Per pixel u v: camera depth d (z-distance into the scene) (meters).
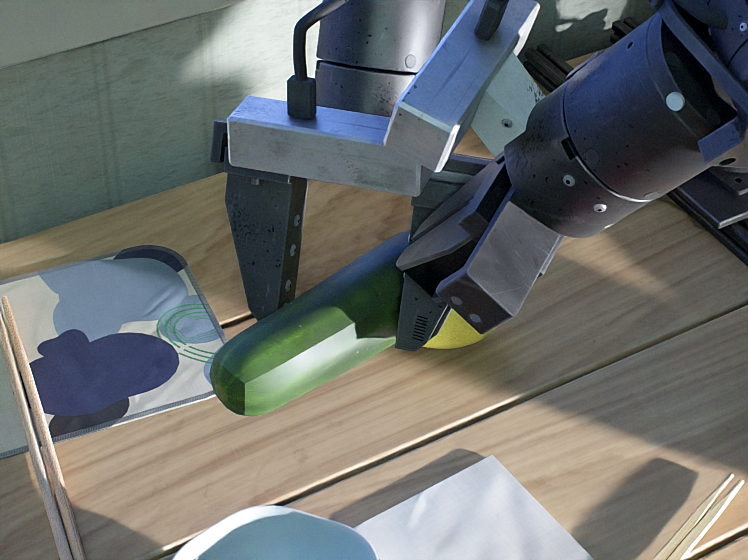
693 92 0.511
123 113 1.042
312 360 0.699
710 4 0.496
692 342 0.969
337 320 0.710
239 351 0.686
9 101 0.986
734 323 0.984
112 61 1.010
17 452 0.877
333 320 0.709
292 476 0.872
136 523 0.842
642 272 1.019
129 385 0.921
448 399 0.923
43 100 0.999
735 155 0.508
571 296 0.998
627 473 0.883
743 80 0.482
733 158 0.514
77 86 1.007
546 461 0.888
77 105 1.017
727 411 0.923
